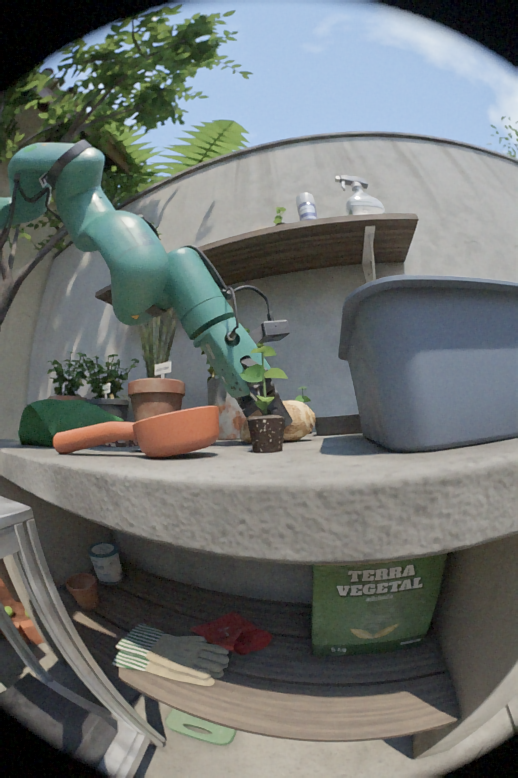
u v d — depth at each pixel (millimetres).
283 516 119
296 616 511
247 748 167
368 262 609
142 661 283
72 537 601
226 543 125
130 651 296
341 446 254
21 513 191
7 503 197
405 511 104
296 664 333
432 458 131
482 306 137
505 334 133
